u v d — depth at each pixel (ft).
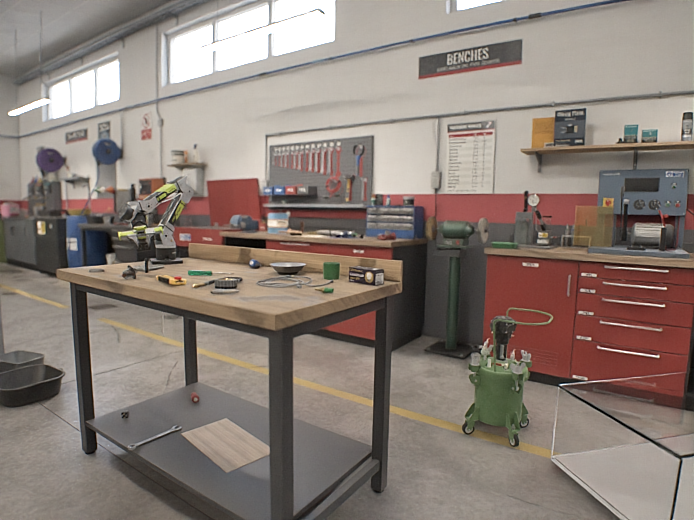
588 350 8.762
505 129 11.447
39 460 6.104
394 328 11.603
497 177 11.671
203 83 18.091
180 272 5.940
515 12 11.034
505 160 11.516
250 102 16.623
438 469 6.233
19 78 29.330
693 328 7.761
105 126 22.853
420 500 5.529
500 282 9.682
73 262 21.649
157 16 18.769
